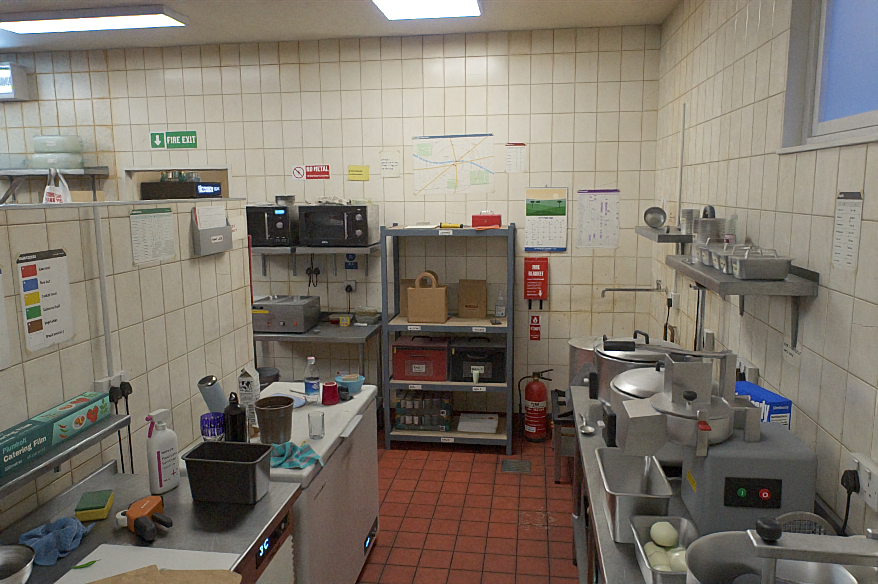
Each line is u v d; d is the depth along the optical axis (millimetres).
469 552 3385
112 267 2363
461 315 4778
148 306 2587
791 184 2166
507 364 4502
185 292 2861
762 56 2457
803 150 2030
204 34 4602
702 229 2632
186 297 2870
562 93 4614
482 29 4543
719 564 1298
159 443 2148
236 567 1755
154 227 2618
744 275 2014
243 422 2396
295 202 5015
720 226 2613
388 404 4670
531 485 4137
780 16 2281
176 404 2799
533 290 4810
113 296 2370
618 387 2289
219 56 4924
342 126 4872
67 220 2133
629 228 4692
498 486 4128
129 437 2393
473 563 3282
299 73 4859
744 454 1699
